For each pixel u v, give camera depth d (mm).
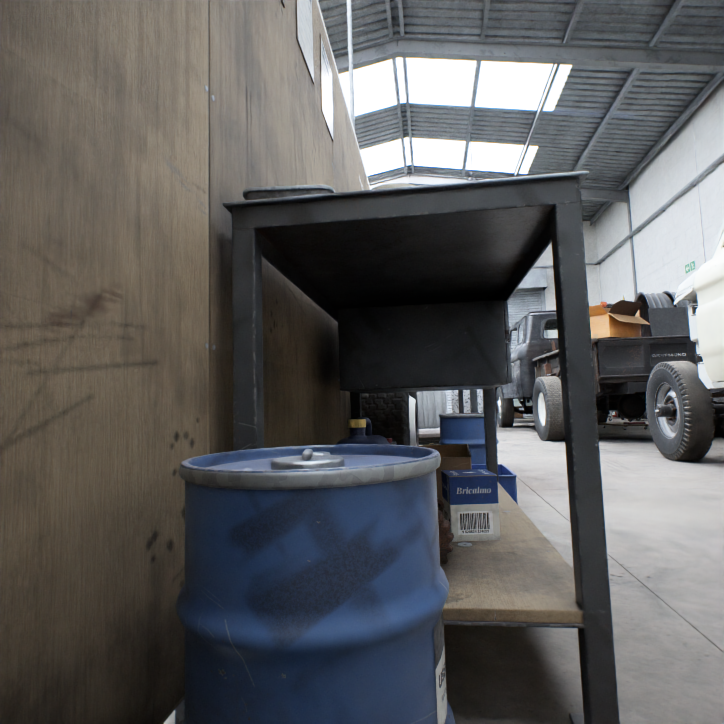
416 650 477
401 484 483
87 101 545
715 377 3124
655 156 10587
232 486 455
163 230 693
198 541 485
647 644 1010
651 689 854
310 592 439
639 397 6091
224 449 864
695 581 1344
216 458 640
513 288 1410
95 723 516
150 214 662
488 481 1147
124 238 602
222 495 466
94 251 546
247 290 851
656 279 10788
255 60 1122
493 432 1976
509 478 2015
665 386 4023
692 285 3280
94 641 519
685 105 8974
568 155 11151
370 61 8076
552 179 798
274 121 1249
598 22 7410
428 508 517
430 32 8049
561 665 940
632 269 11923
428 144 11543
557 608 752
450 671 931
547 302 14420
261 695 435
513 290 1411
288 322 1297
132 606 586
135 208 628
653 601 1221
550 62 7736
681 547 1650
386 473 465
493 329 1519
